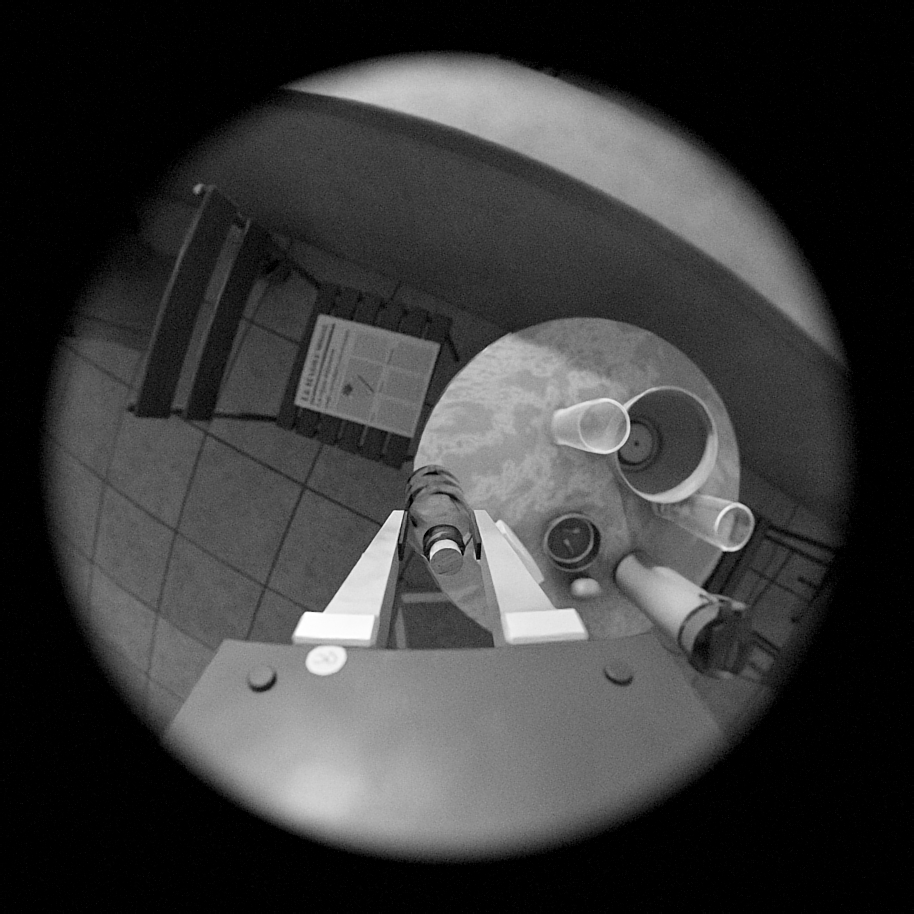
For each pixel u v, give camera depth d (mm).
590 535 542
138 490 1336
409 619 1343
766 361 567
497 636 102
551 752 50
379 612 96
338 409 817
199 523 1337
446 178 544
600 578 555
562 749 50
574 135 395
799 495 1151
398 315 798
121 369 1286
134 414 453
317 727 54
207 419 608
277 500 1315
